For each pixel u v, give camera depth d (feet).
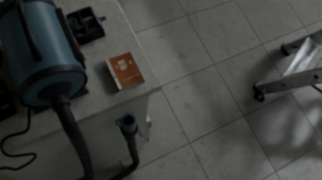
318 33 6.514
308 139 7.039
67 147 3.765
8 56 2.672
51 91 2.713
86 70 3.344
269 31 7.744
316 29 8.108
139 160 5.670
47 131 3.057
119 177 5.752
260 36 7.634
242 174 6.430
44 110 3.070
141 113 4.041
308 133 7.087
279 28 7.844
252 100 7.025
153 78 3.490
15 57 2.613
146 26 7.000
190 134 6.443
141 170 5.998
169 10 7.269
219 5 7.640
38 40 2.645
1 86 3.027
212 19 7.465
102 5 3.631
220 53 7.221
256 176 6.486
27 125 2.980
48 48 2.658
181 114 6.535
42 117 3.087
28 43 2.446
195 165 6.265
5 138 2.907
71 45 2.874
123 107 3.500
